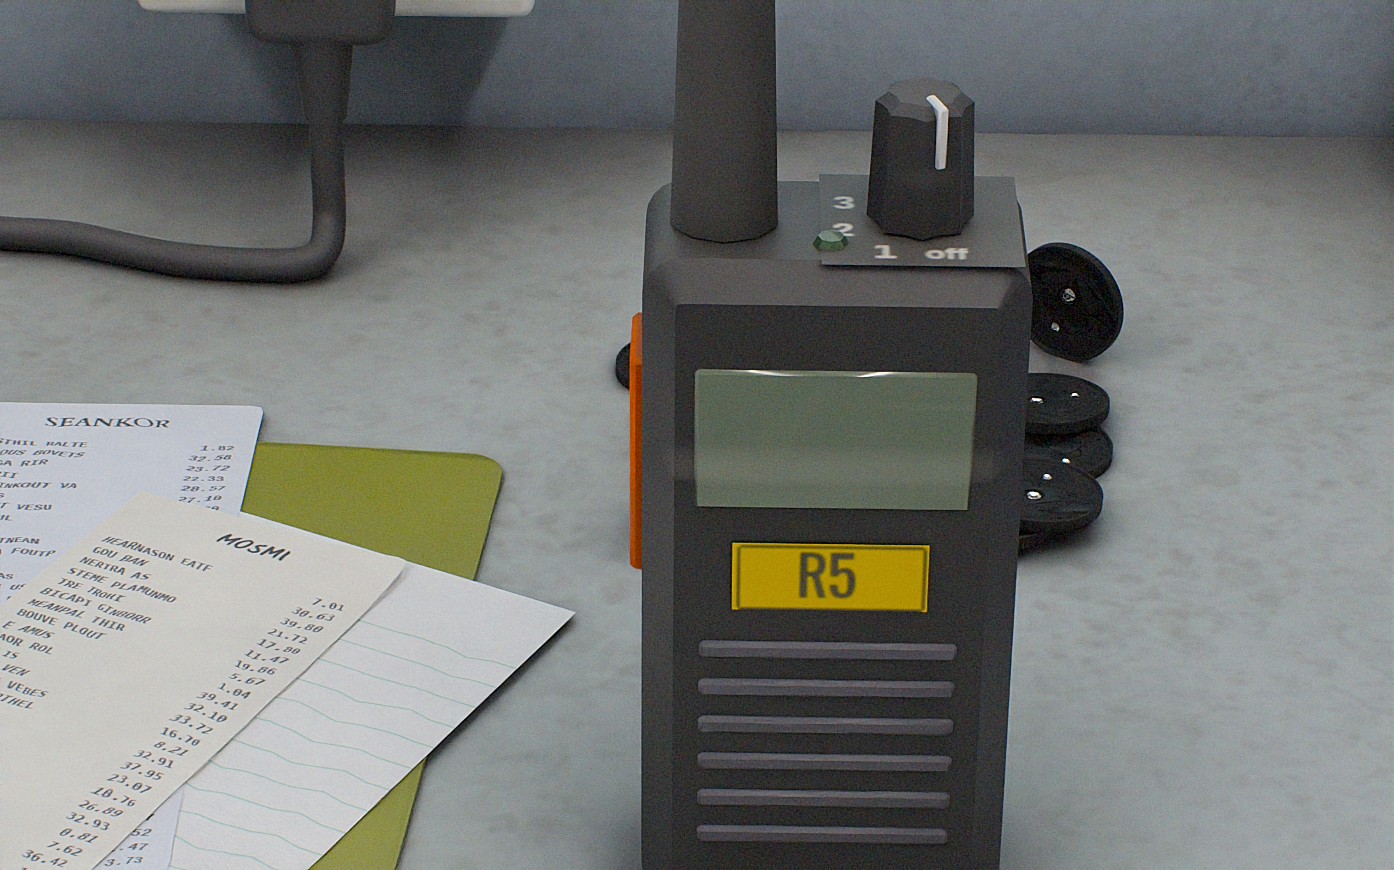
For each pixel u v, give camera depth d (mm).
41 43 904
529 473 767
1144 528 752
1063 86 907
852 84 907
